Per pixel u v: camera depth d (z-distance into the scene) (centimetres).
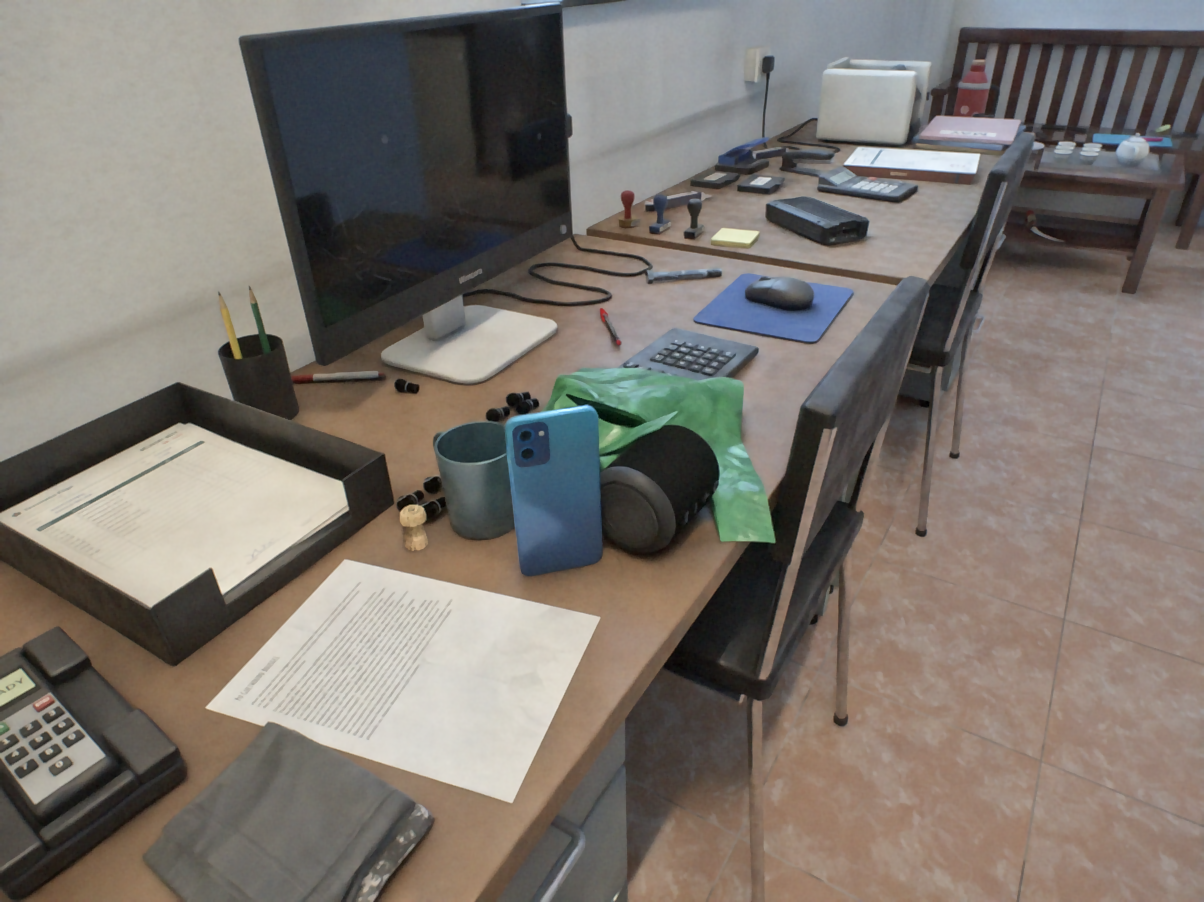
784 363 105.2
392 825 47.3
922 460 219.0
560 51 112.3
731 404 89.4
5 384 78.5
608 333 115.2
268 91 74.0
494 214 108.2
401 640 63.9
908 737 142.2
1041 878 120.1
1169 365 264.0
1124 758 137.4
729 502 76.1
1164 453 218.8
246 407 85.9
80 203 80.0
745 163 199.2
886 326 87.5
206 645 64.1
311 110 78.5
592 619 65.3
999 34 394.0
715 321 116.9
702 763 138.8
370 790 49.4
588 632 64.1
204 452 85.8
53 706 53.7
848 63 232.4
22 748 50.5
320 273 84.5
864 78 212.9
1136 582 175.0
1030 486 207.1
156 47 82.4
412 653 62.6
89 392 85.6
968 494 204.9
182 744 55.9
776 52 222.5
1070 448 222.2
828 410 72.4
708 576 69.6
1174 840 124.6
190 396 91.3
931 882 120.1
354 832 47.5
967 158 192.8
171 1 82.5
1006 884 119.5
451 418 94.9
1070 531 190.8
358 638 64.2
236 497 78.3
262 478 81.1
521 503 65.6
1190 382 253.5
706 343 108.0
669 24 169.0
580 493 66.7
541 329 114.3
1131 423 232.9
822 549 112.6
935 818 128.9
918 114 231.3
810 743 141.7
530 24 105.0
